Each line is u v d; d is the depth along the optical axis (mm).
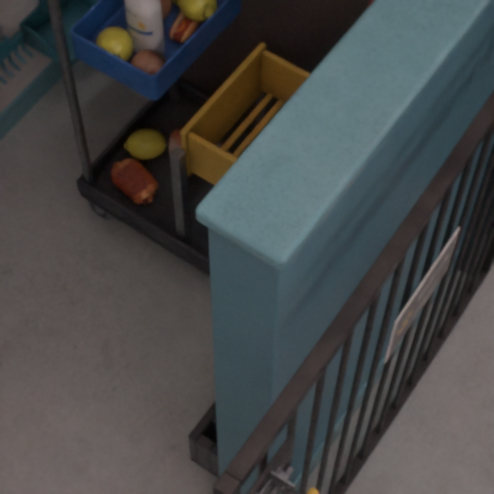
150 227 2666
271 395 1792
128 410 2637
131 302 2776
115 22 2399
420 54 1558
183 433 2610
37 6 2822
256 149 1478
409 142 1696
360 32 1577
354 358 2266
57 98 3079
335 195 1448
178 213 2568
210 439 2381
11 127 3025
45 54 2831
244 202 1439
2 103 2934
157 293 2788
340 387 1722
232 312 1634
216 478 2557
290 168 1464
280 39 2564
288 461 1664
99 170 2783
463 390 2662
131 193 2723
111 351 2711
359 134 1491
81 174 2958
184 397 2654
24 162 2976
